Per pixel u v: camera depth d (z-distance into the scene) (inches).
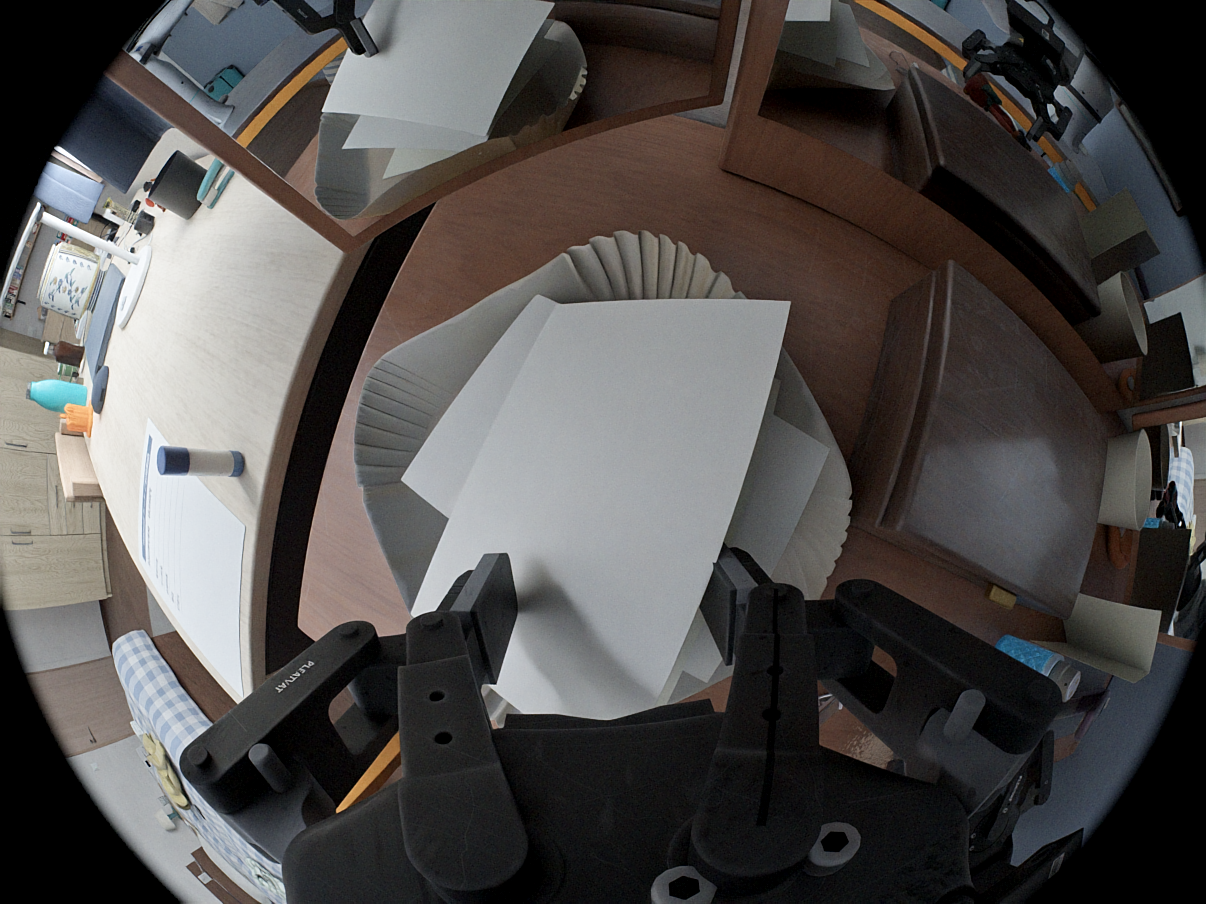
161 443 10.60
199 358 10.57
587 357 6.11
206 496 10.07
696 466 4.45
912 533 5.25
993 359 5.23
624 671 3.82
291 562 12.30
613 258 7.21
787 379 6.92
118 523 11.12
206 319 10.68
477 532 5.72
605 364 5.85
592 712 3.75
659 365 5.33
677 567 4.06
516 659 4.49
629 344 5.78
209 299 10.75
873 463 6.77
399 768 37.06
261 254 10.52
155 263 11.98
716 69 5.05
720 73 5.17
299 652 13.31
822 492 7.12
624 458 4.98
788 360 6.74
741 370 4.67
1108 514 4.64
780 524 5.85
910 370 6.34
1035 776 2.56
